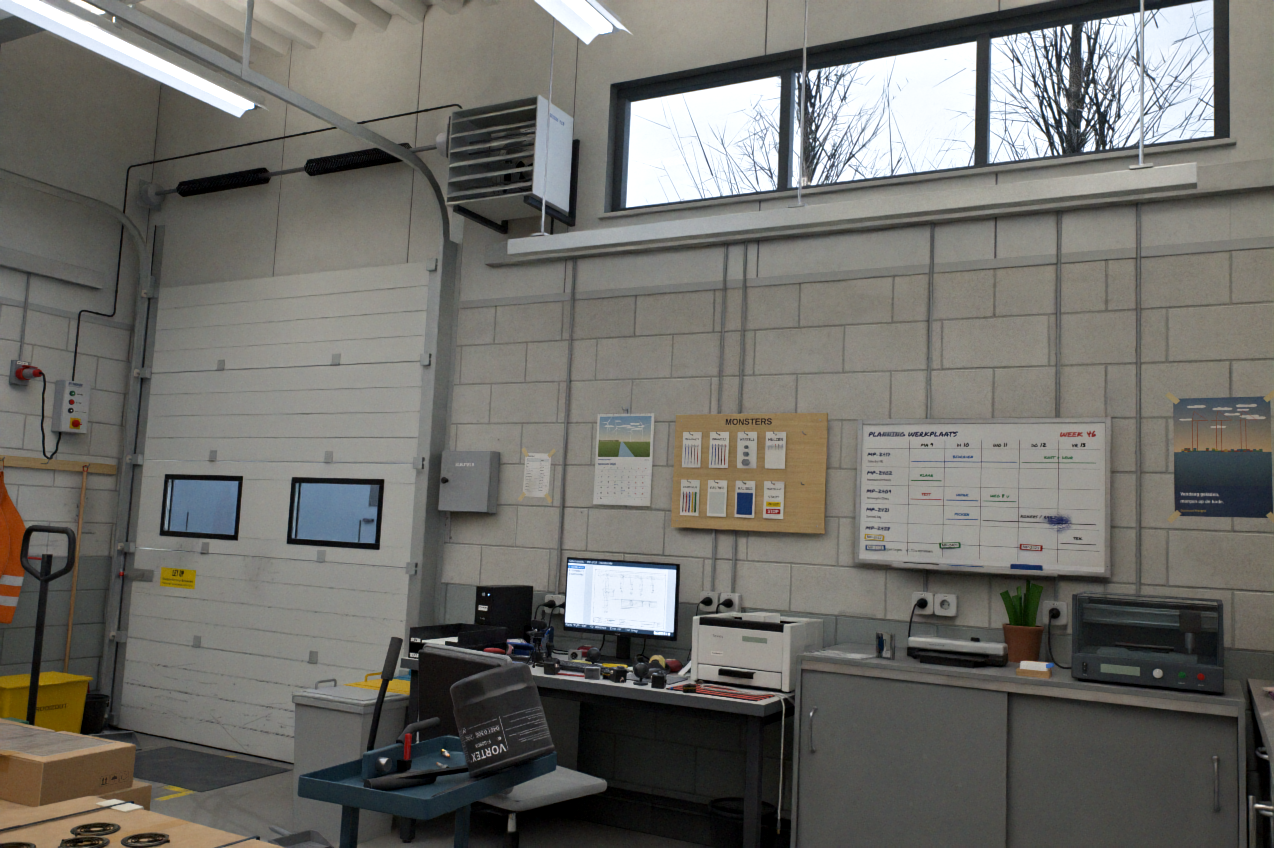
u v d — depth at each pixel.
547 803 3.358
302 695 4.369
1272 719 2.647
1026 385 4.000
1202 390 3.716
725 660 3.944
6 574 5.701
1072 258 3.966
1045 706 3.323
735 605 4.421
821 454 4.321
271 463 5.802
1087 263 3.943
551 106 4.825
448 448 5.291
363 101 5.840
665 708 3.781
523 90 5.311
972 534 4.003
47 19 4.484
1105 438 3.813
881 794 3.510
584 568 4.597
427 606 5.185
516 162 5.134
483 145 4.856
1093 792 3.233
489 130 4.823
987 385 4.069
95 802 2.711
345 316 5.657
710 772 4.442
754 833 3.564
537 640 4.135
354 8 5.599
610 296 4.928
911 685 3.501
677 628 4.400
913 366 4.214
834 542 4.292
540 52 5.285
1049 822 3.283
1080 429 3.861
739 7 4.768
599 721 4.721
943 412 4.138
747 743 3.610
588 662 4.379
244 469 5.898
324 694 4.352
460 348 5.328
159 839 2.426
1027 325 4.022
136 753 5.579
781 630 3.854
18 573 5.731
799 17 4.620
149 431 6.321
